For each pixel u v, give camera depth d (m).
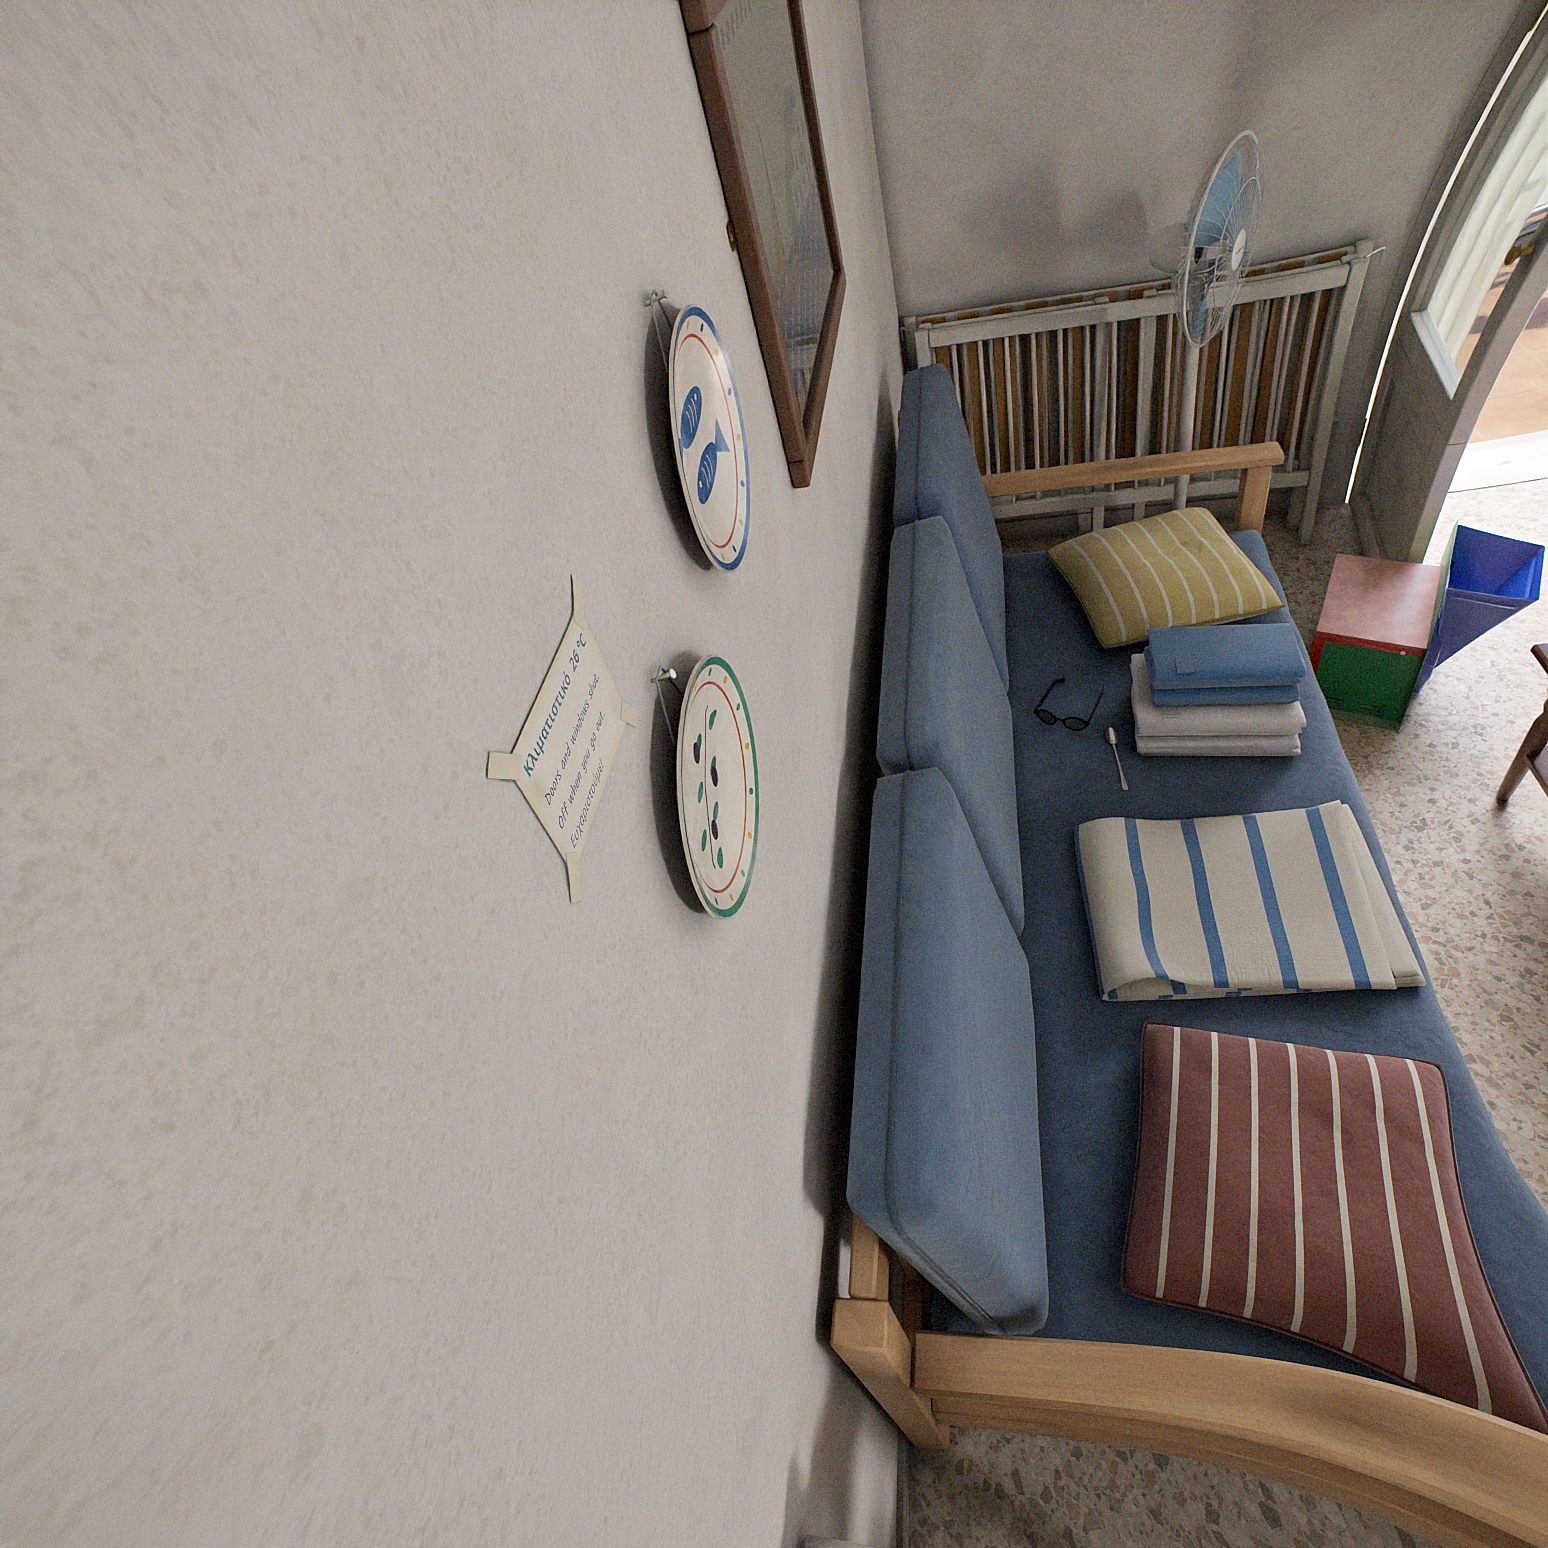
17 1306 0.223
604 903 0.532
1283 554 2.808
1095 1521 1.423
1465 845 2.035
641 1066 0.571
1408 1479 0.972
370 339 0.355
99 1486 0.244
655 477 0.653
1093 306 2.442
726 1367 0.689
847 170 1.764
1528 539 2.631
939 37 2.155
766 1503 0.767
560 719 0.488
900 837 1.180
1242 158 2.266
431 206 0.399
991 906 1.357
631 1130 0.551
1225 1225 1.178
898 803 1.223
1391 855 2.058
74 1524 0.241
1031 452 2.845
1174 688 1.760
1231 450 2.219
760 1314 0.782
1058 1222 1.330
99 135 0.261
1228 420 2.693
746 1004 0.795
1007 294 2.565
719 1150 0.705
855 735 1.458
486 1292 0.394
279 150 0.316
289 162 0.320
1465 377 2.056
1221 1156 1.226
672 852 0.642
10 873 0.217
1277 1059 1.312
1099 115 2.229
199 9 0.299
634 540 0.608
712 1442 0.650
